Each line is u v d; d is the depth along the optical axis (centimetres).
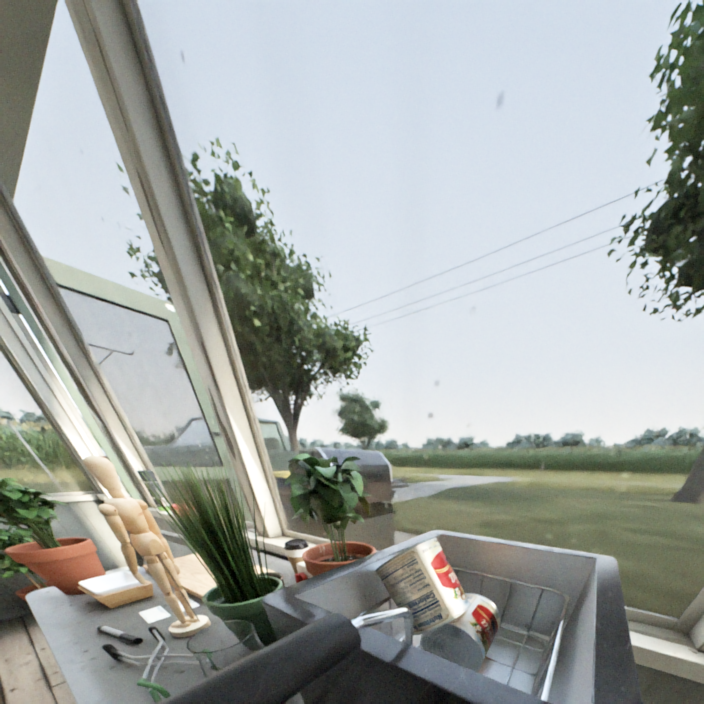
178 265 56.3
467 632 26.0
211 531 34.8
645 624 45.6
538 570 34.7
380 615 13.1
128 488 192.0
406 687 14.3
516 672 32.4
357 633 10.7
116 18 42.8
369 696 17.6
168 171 51.5
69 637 47.2
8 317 138.2
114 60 43.7
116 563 216.3
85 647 44.8
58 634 47.9
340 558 56.0
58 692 125.7
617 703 11.8
